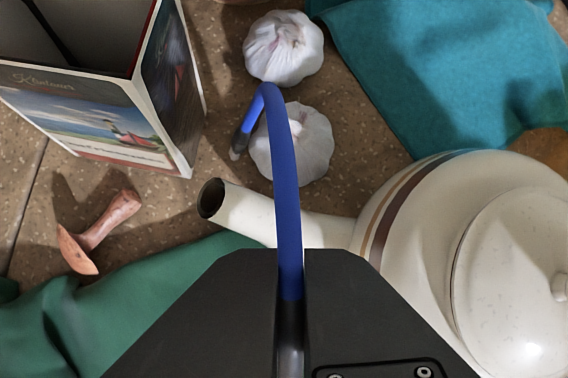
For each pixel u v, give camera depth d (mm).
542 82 277
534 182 170
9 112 253
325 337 77
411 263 162
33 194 247
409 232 166
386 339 76
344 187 270
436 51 281
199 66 273
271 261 102
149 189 256
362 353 72
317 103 277
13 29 152
